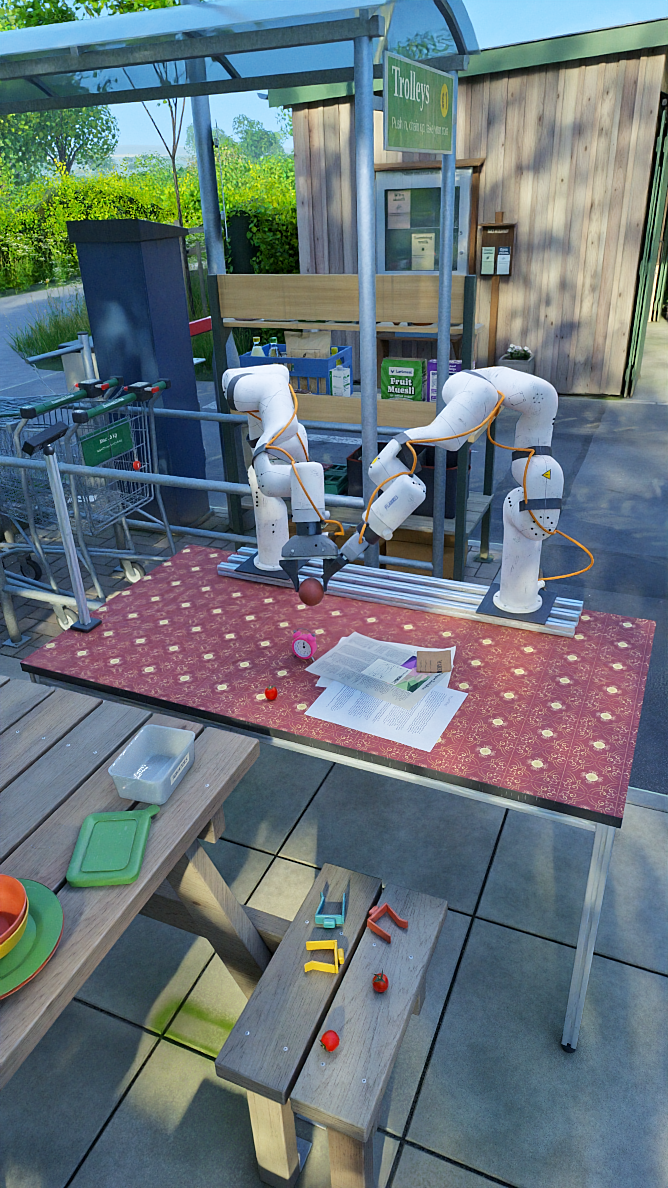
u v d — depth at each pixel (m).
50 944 1.158
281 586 2.274
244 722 1.709
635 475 5.108
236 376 1.879
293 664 1.899
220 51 2.025
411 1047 1.785
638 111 5.860
